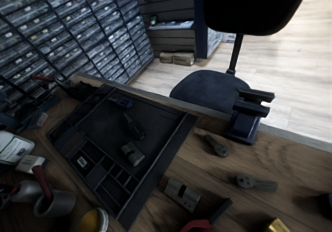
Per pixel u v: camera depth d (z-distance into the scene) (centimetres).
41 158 35.8
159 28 163.4
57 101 55.8
